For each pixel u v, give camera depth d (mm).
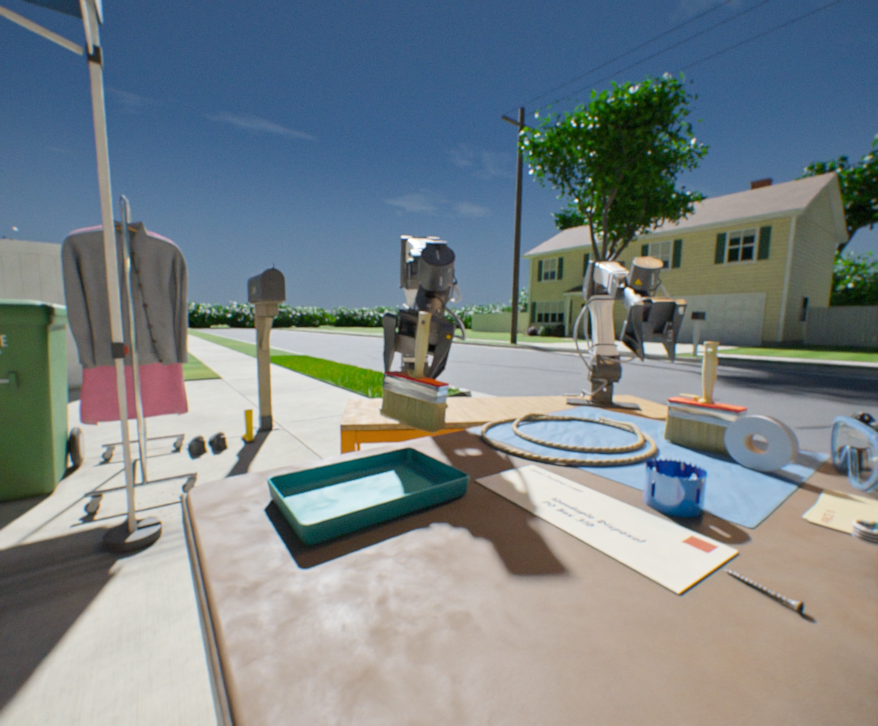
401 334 628
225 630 253
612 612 271
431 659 232
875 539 304
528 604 278
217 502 430
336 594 287
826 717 200
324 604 277
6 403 1831
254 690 212
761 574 314
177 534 1646
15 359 1821
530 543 355
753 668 228
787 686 217
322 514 397
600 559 332
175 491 2058
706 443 610
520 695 210
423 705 204
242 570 313
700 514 407
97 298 1835
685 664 230
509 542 357
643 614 270
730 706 205
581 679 220
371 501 427
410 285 706
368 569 316
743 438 547
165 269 1958
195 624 1160
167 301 1987
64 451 2229
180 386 2115
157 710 904
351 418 983
